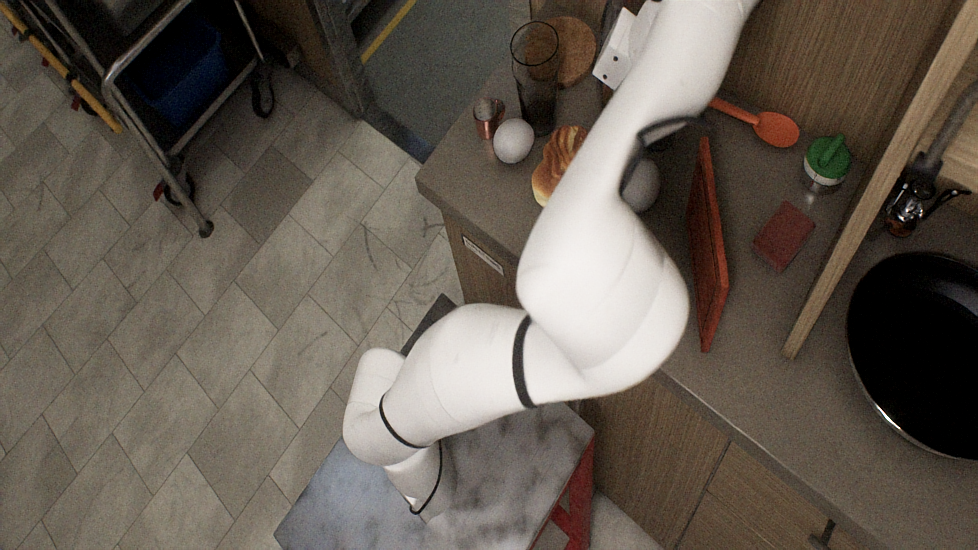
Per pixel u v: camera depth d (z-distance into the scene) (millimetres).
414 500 900
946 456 748
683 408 964
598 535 1688
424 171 1133
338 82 2426
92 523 1981
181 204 2491
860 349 846
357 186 2383
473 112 1112
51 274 2482
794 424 827
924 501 761
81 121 2862
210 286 2306
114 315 2332
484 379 510
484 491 983
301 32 2399
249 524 1884
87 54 1951
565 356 462
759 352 877
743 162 1017
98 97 2808
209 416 2070
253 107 2558
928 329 843
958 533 740
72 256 2503
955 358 820
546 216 412
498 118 1148
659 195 1019
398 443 666
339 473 1040
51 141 2839
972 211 900
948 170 539
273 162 2521
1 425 2210
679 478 1155
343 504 1016
